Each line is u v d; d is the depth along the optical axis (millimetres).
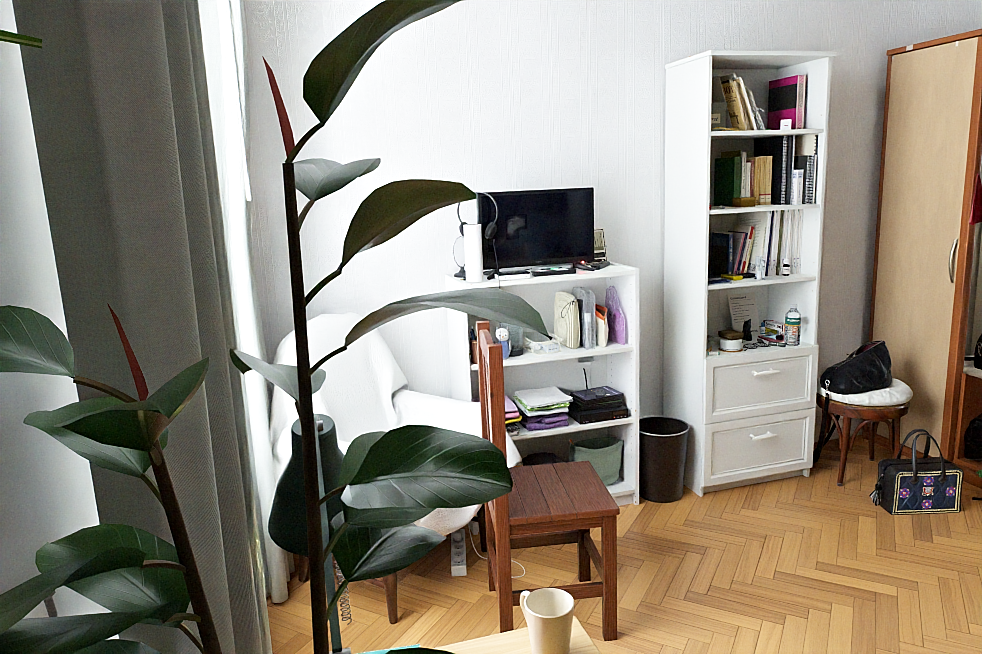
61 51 575
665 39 3056
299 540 823
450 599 2434
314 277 2812
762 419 3120
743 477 3148
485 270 3012
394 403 2784
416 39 2759
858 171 3470
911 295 3336
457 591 2480
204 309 706
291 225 345
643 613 2311
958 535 2710
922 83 3171
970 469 3165
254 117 2643
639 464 3100
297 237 347
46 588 277
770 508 2989
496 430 2002
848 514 2910
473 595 2452
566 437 3222
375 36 302
